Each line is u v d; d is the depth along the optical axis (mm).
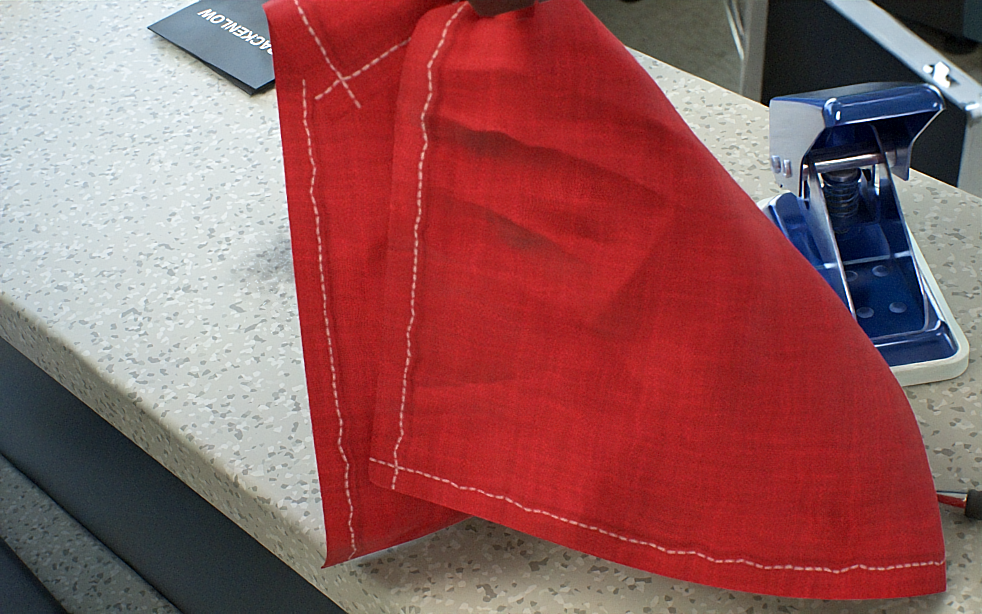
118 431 755
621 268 486
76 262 729
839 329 520
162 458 667
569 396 507
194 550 757
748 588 526
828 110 574
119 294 709
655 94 475
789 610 547
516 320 499
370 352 532
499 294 496
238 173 763
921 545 537
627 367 499
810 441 518
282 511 607
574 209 478
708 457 510
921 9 2658
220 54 831
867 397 528
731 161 726
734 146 734
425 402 524
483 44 458
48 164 787
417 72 467
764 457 513
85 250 734
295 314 686
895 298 622
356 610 597
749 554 523
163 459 667
